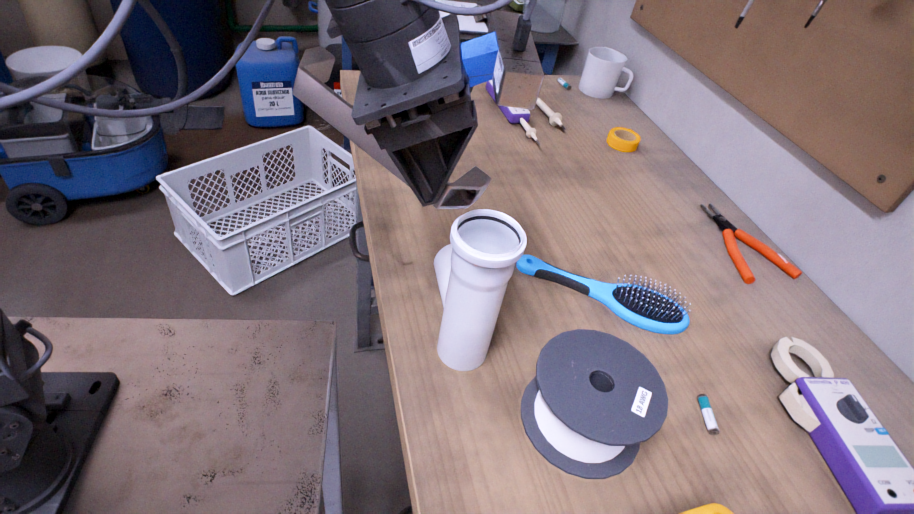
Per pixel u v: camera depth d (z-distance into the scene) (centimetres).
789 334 64.6
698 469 49.6
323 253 186.7
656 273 70.0
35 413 33.6
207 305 163.1
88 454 42.7
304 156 208.1
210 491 41.8
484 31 123.7
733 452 51.4
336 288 175.2
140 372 48.7
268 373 50.4
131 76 263.5
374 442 136.9
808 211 73.4
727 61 83.4
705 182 89.4
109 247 175.9
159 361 49.8
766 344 62.9
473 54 32.9
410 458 46.9
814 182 72.2
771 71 75.7
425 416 50.1
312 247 183.4
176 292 165.3
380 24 29.3
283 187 208.9
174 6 221.8
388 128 33.5
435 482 45.5
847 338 65.4
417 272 64.4
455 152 36.8
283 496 42.2
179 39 231.0
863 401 53.9
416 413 50.2
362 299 142.6
